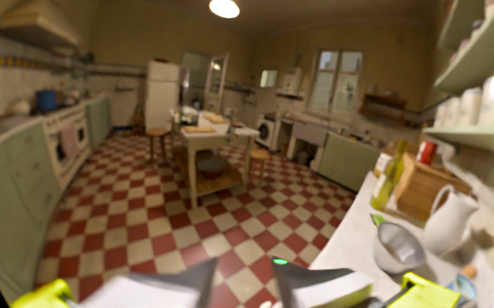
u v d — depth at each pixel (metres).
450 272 0.156
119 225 0.721
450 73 0.354
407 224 0.380
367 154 1.957
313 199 1.881
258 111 4.555
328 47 2.848
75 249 0.323
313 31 2.973
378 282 0.193
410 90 1.818
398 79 1.934
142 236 0.753
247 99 4.913
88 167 1.060
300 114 3.456
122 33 1.754
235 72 4.369
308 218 1.496
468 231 0.209
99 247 0.470
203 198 1.445
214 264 0.075
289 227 1.324
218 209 1.353
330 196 2.015
